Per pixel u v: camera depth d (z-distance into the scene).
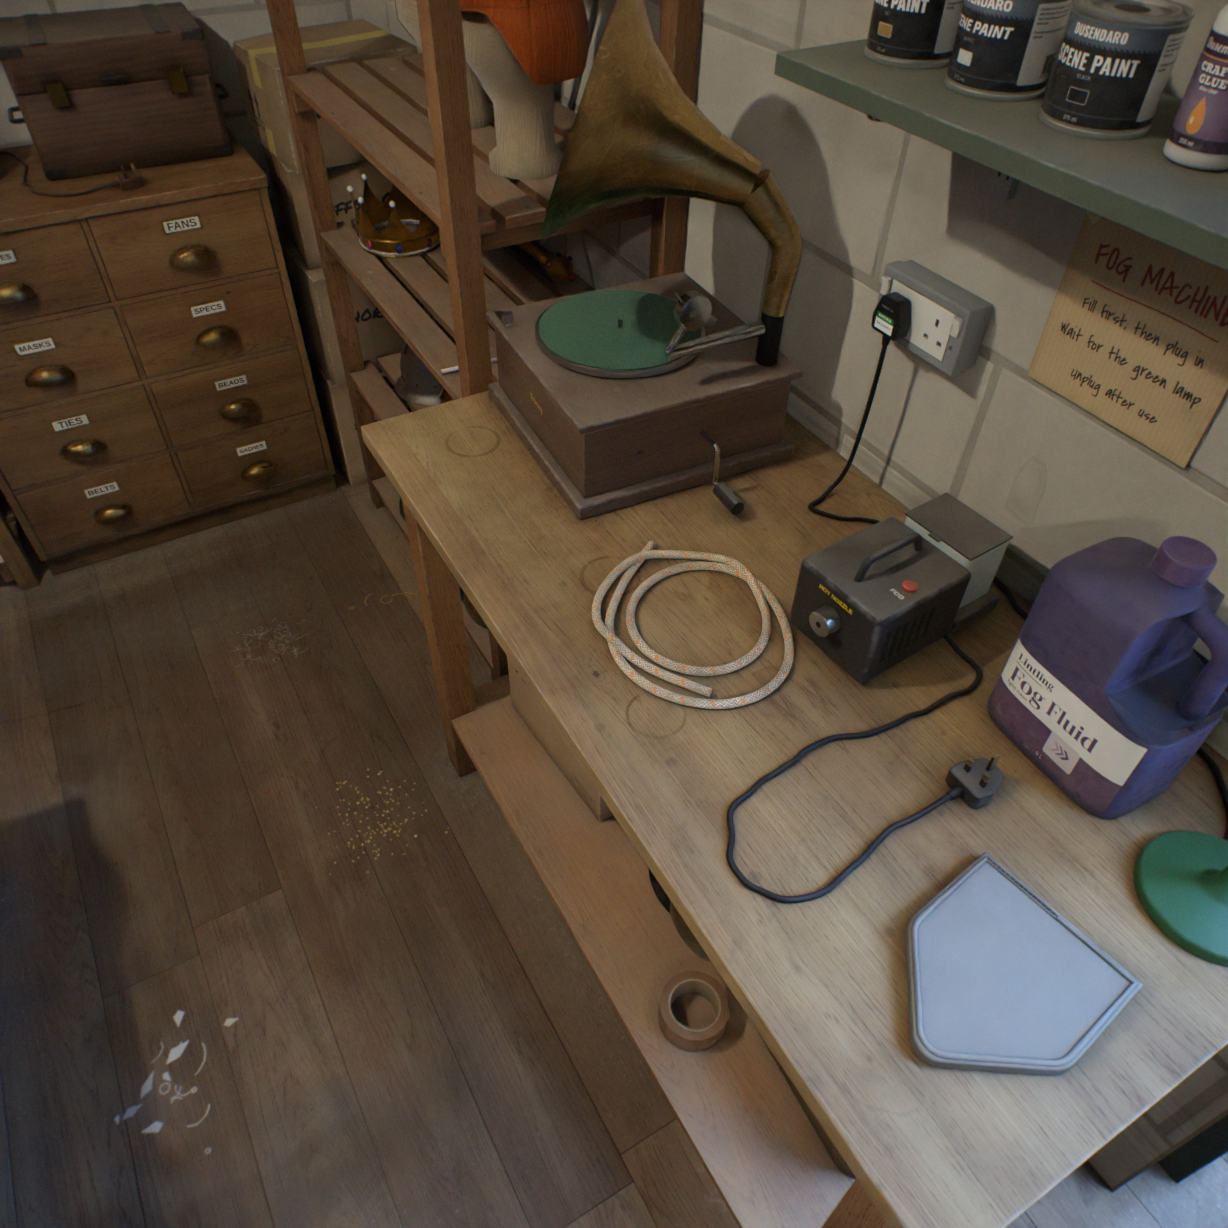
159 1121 1.532
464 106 1.270
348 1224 1.434
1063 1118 0.764
